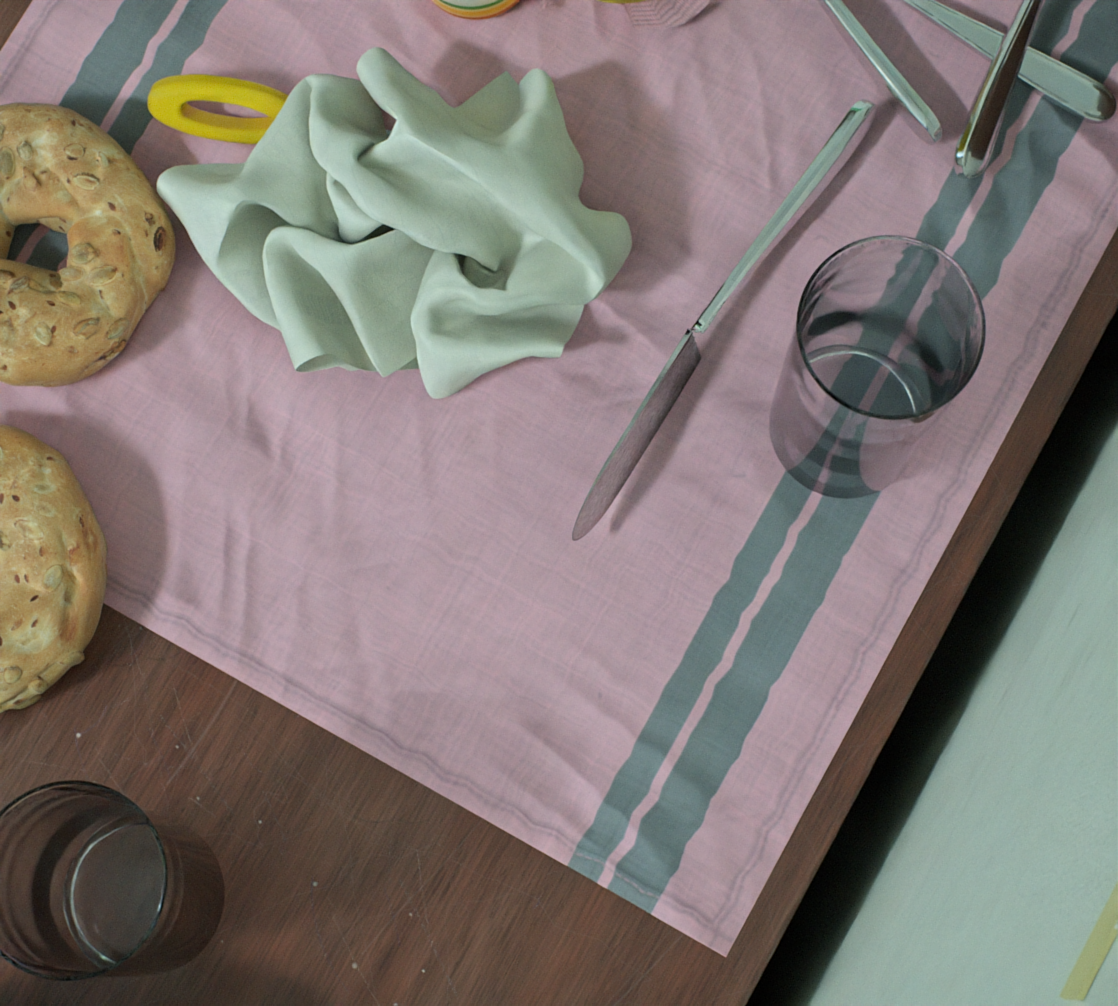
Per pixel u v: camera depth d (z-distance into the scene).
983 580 1.031
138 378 0.792
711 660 0.773
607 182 0.804
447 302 0.769
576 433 0.787
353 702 0.771
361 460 0.786
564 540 0.781
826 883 0.985
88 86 0.811
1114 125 0.807
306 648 0.774
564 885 0.761
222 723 0.771
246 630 0.776
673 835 0.763
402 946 0.758
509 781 0.766
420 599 0.777
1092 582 0.647
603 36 0.813
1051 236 0.800
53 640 0.748
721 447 0.786
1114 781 0.449
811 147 0.806
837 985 0.733
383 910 0.760
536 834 0.763
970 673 0.857
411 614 0.776
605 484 0.767
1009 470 0.786
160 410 0.789
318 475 0.785
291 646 0.774
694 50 0.812
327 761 0.769
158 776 0.768
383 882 0.761
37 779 0.768
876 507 0.783
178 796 0.767
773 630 0.775
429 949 0.757
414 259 0.777
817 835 0.764
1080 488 0.824
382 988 0.755
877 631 0.775
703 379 0.791
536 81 0.781
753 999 1.036
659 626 0.775
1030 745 0.593
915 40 0.813
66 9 0.816
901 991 0.583
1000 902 0.506
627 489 0.784
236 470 0.786
